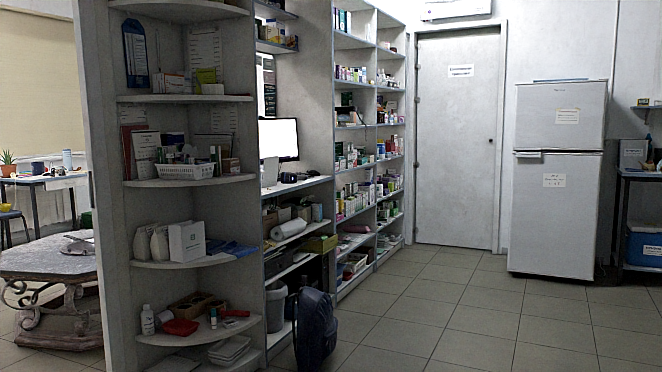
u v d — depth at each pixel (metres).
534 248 3.571
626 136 3.757
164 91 2.091
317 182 2.800
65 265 2.611
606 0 3.684
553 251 3.516
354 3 3.374
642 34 3.615
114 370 2.037
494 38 4.133
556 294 3.321
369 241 3.842
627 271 3.781
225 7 1.991
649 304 3.122
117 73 1.980
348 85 3.373
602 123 3.261
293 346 2.623
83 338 2.597
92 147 1.883
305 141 3.053
